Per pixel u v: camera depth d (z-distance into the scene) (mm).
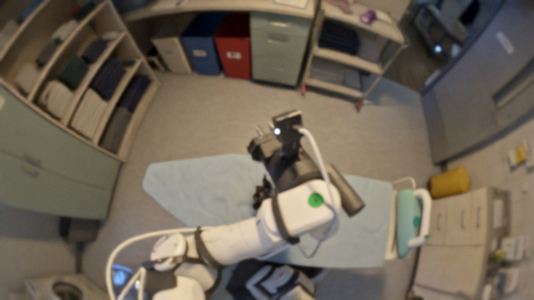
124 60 1273
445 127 1329
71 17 634
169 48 1468
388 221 541
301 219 219
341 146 1565
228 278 1189
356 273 1177
